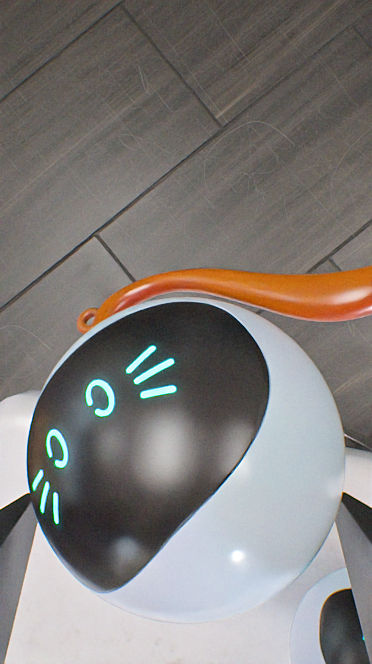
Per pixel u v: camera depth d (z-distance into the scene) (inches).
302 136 41.08
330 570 10.71
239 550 3.79
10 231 41.38
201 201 41.14
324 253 40.89
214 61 41.32
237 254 41.02
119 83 41.42
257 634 10.71
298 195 41.00
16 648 10.80
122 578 3.94
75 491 3.92
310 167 41.02
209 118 41.23
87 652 10.77
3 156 41.50
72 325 41.15
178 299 4.74
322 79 41.12
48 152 41.43
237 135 41.18
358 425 40.61
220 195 41.12
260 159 41.11
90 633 10.78
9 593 4.39
